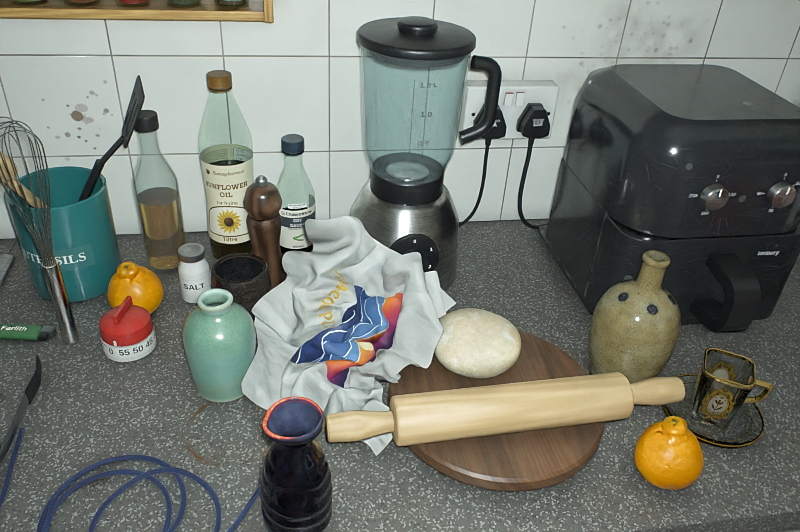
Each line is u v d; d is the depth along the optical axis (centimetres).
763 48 109.2
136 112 86.5
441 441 71.9
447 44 79.9
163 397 80.4
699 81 92.0
